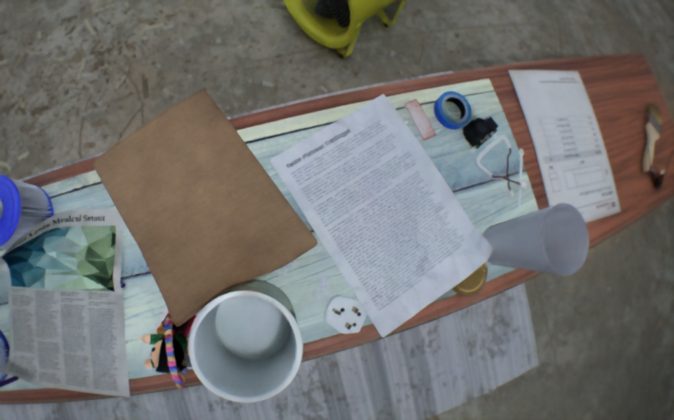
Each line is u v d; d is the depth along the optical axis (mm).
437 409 931
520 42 1183
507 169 448
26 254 431
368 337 413
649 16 1260
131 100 1150
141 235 438
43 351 412
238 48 1180
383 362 968
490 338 968
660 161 449
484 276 413
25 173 1110
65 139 1130
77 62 1191
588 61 490
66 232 444
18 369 393
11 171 1113
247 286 349
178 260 417
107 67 1177
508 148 456
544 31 1198
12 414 937
